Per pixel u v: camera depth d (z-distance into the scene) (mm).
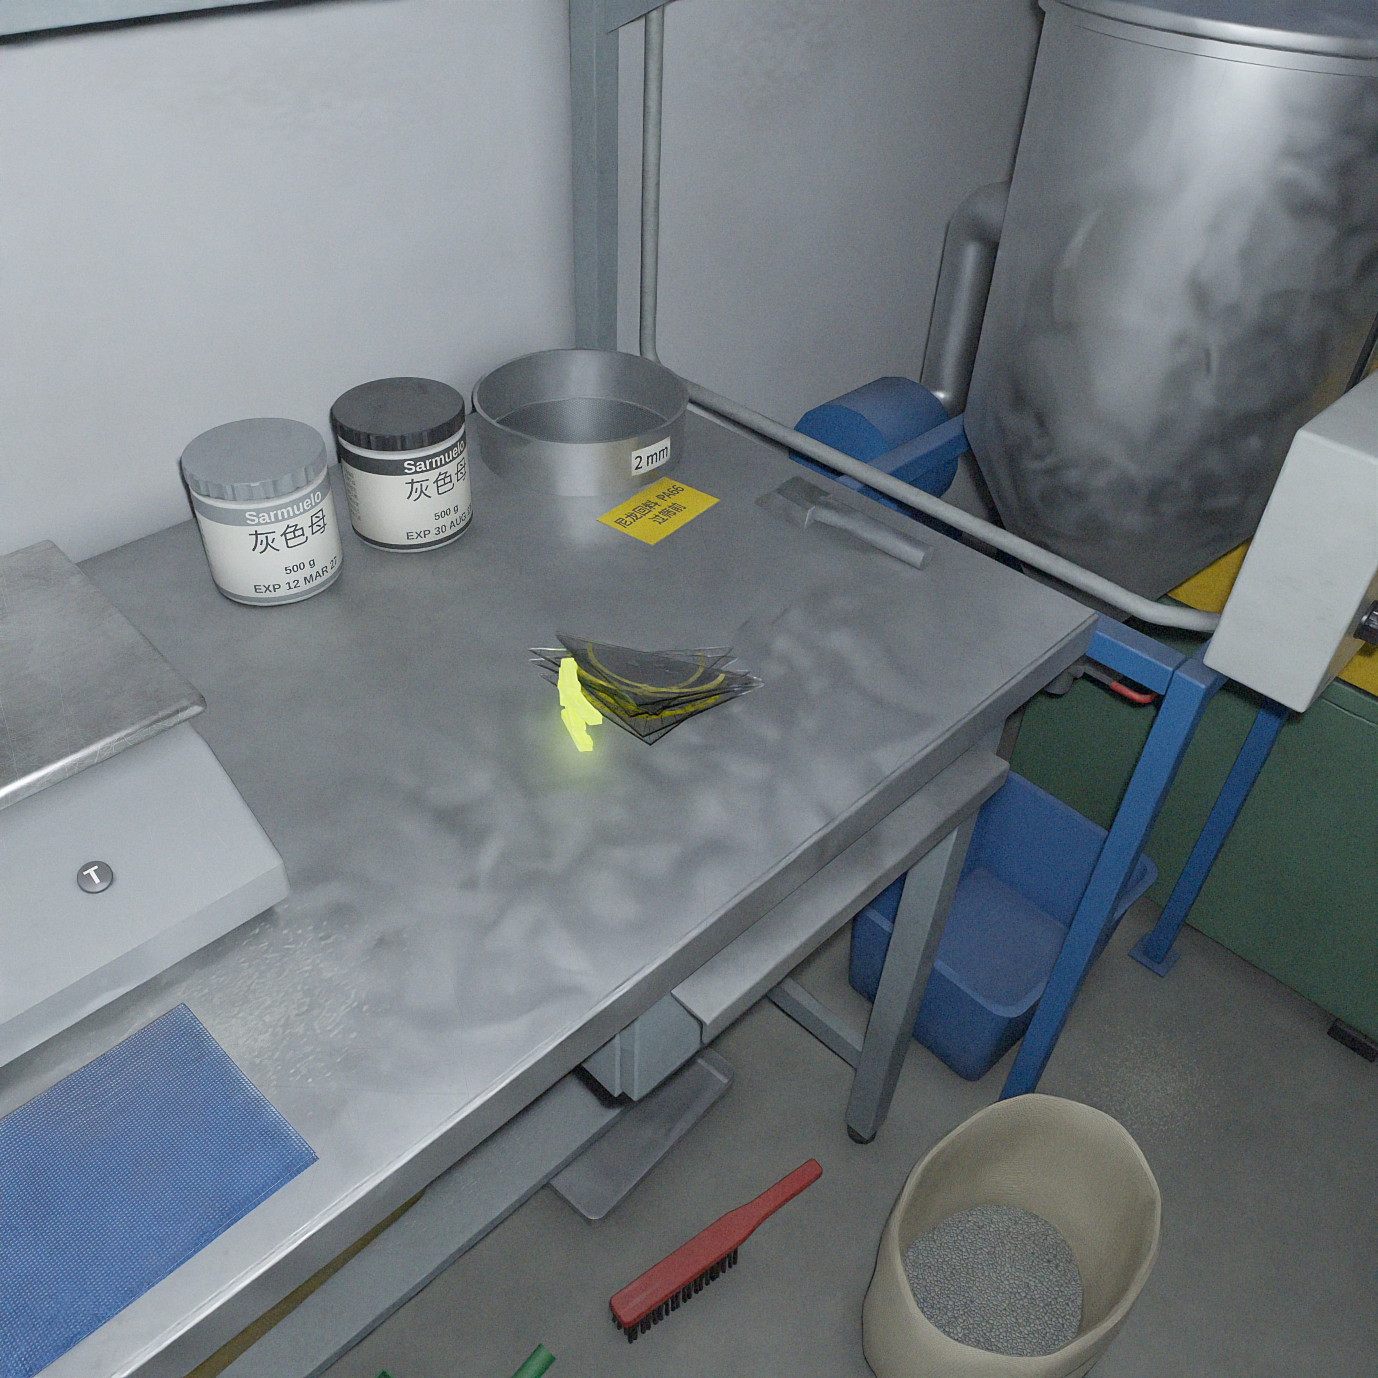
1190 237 867
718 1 1133
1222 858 1633
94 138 794
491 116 1016
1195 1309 1320
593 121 1046
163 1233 519
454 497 952
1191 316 900
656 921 675
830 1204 1408
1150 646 986
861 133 1390
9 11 516
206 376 944
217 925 632
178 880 619
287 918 665
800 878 744
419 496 928
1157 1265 1360
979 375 1103
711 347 1386
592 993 634
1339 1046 1606
